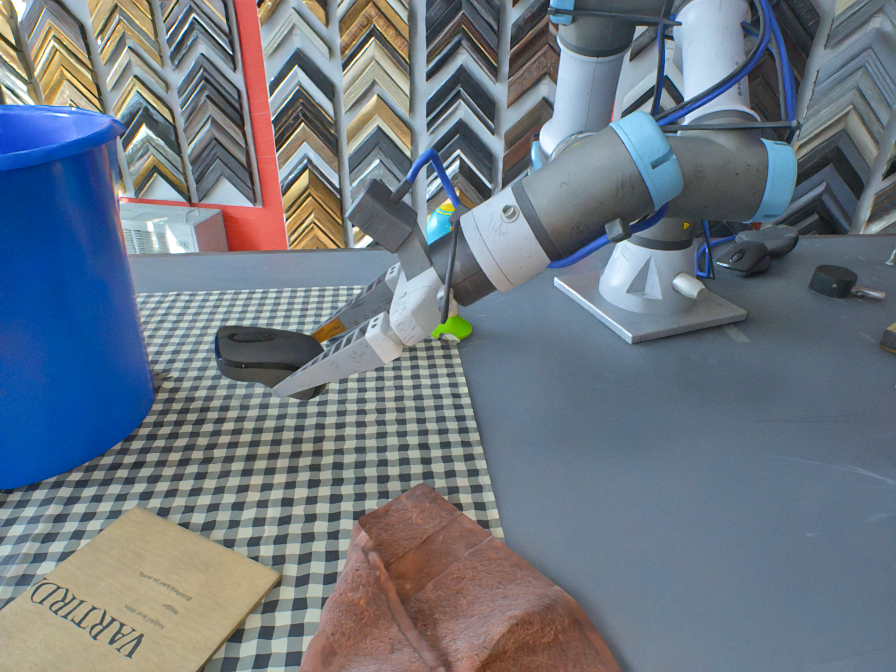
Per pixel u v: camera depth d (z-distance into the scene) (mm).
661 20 527
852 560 447
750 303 827
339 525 468
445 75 1845
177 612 395
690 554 450
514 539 460
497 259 394
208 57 1954
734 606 412
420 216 2090
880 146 1718
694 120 467
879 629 398
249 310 783
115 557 433
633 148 362
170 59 1959
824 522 480
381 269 910
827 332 758
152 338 714
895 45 1593
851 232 1848
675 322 747
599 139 377
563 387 641
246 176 2108
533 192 385
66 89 2077
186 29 1897
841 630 397
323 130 1980
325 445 550
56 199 433
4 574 422
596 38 557
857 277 837
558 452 549
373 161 2005
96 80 2055
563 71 613
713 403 620
